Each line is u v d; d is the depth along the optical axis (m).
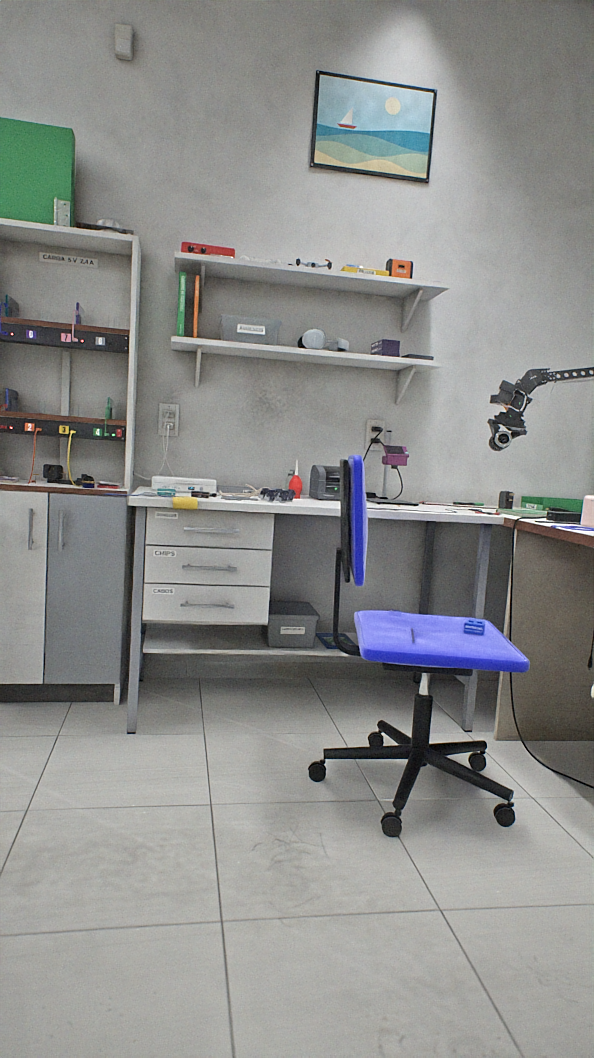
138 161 2.546
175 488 2.449
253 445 2.740
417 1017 1.184
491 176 2.772
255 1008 1.178
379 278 2.524
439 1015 1.191
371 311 2.756
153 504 2.113
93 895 1.438
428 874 1.585
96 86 2.495
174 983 1.221
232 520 2.201
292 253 2.677
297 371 2.735
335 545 2.847
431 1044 1.133
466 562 2.954
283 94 2.604
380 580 2.899
